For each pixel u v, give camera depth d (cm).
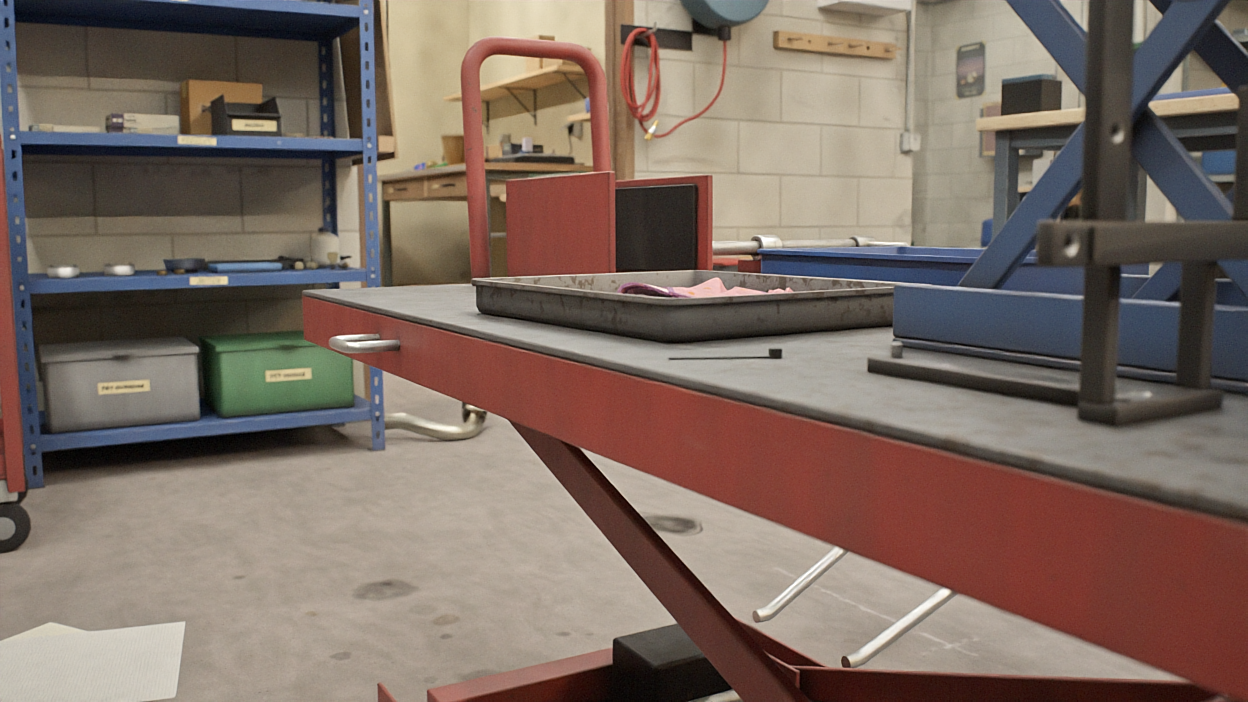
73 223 289.6
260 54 309.8
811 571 147.8
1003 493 37.4
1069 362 56.1
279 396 283.3
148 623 166.7
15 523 202.1
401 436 313.5
